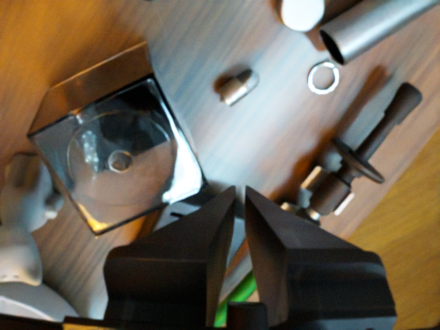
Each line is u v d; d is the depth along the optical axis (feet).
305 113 1.108
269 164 1.155
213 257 0.429
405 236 4.940
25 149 0.993
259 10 0.962
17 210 0.844
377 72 1.096
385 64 1.090
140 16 0.914
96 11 0.888
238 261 1.290
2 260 0.726
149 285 0.386
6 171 0.981
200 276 0.378
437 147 4.419
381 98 1.135
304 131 1.132
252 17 0.966
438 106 1.189
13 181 0.901
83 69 0.940
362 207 1.298
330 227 1.306
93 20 0.895
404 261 5.157
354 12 0.926
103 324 0.358
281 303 0.396
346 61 0.946
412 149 1.240
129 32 0.925
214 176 1.137
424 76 1.132
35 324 0.401
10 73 0.904
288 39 1.008
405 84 1.017
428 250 5.180
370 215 4.639
